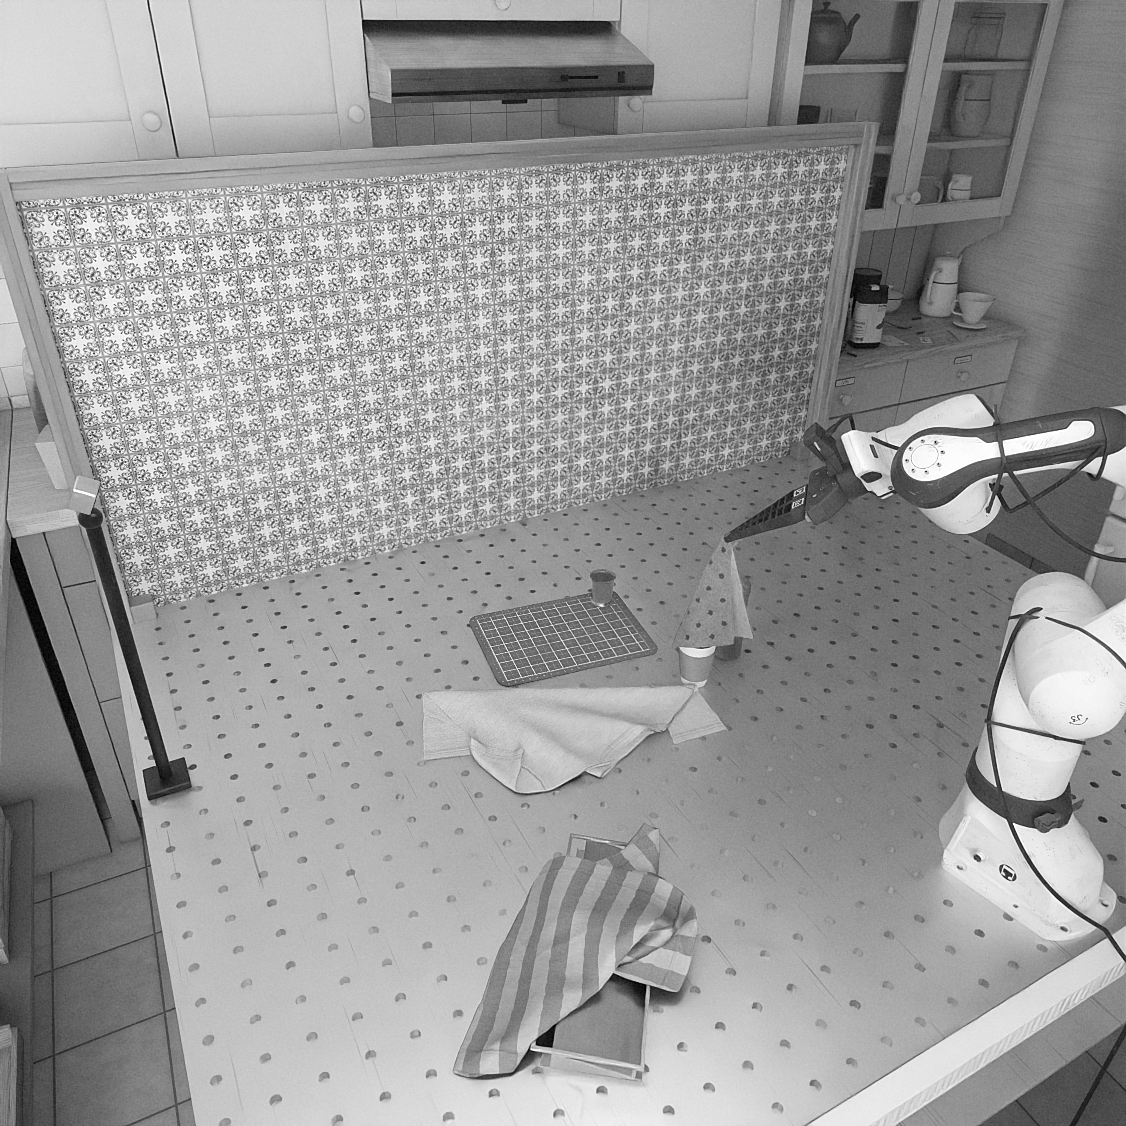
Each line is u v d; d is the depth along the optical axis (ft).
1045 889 3.712
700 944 3.673
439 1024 3.375
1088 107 8.871
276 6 5.822
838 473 4.248
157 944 6.418
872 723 4.822
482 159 5.251
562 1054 3.187
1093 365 9.406
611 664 5.236
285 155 4.759
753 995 3.485
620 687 5.002
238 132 6.034
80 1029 5.882
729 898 3.865
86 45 5.487
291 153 4.826
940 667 5.239
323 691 5.008
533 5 6.479
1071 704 3.216
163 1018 5.950
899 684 5.104
